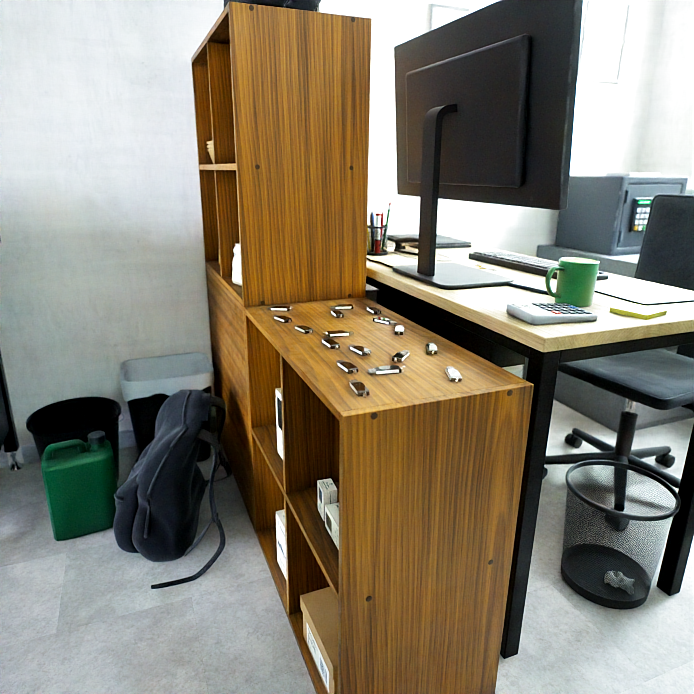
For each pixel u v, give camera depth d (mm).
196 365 2108
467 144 1302
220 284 1738
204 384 1899
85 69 1720
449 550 956
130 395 1819
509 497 974
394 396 863
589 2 2300
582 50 2357
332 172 1395
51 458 1552
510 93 1134
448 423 870
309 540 1050
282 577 1426
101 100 1761
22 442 1976
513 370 2760
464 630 1034
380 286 1612
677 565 1364
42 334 1897
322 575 1307
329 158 1382
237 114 1271
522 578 1150
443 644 1023
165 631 1276
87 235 1859
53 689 1132
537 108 1100
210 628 1285
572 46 996
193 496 1589
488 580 1018
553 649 1236
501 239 2500
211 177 1934
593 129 2513
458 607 1009
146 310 2004
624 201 2192
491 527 979
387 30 2034
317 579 1305
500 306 1150
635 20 2426
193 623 1299
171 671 1175
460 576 986
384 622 947
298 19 1260
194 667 1185
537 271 1499
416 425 847
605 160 2591
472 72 1237
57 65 1690
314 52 1294
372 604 924
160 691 1130
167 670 1177
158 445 1495
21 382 1917
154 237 1941
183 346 2094
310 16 1268
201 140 1887
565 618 1323
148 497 1433
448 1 2088
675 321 1050
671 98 2481
